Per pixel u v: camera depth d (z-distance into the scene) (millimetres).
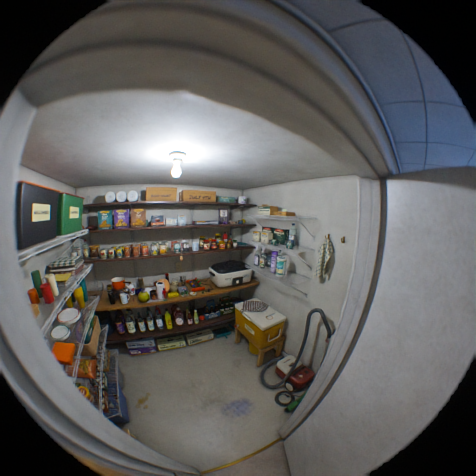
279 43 70
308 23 79
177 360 1730
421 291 206
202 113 497
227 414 1013
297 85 125
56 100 61
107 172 1067
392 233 332
